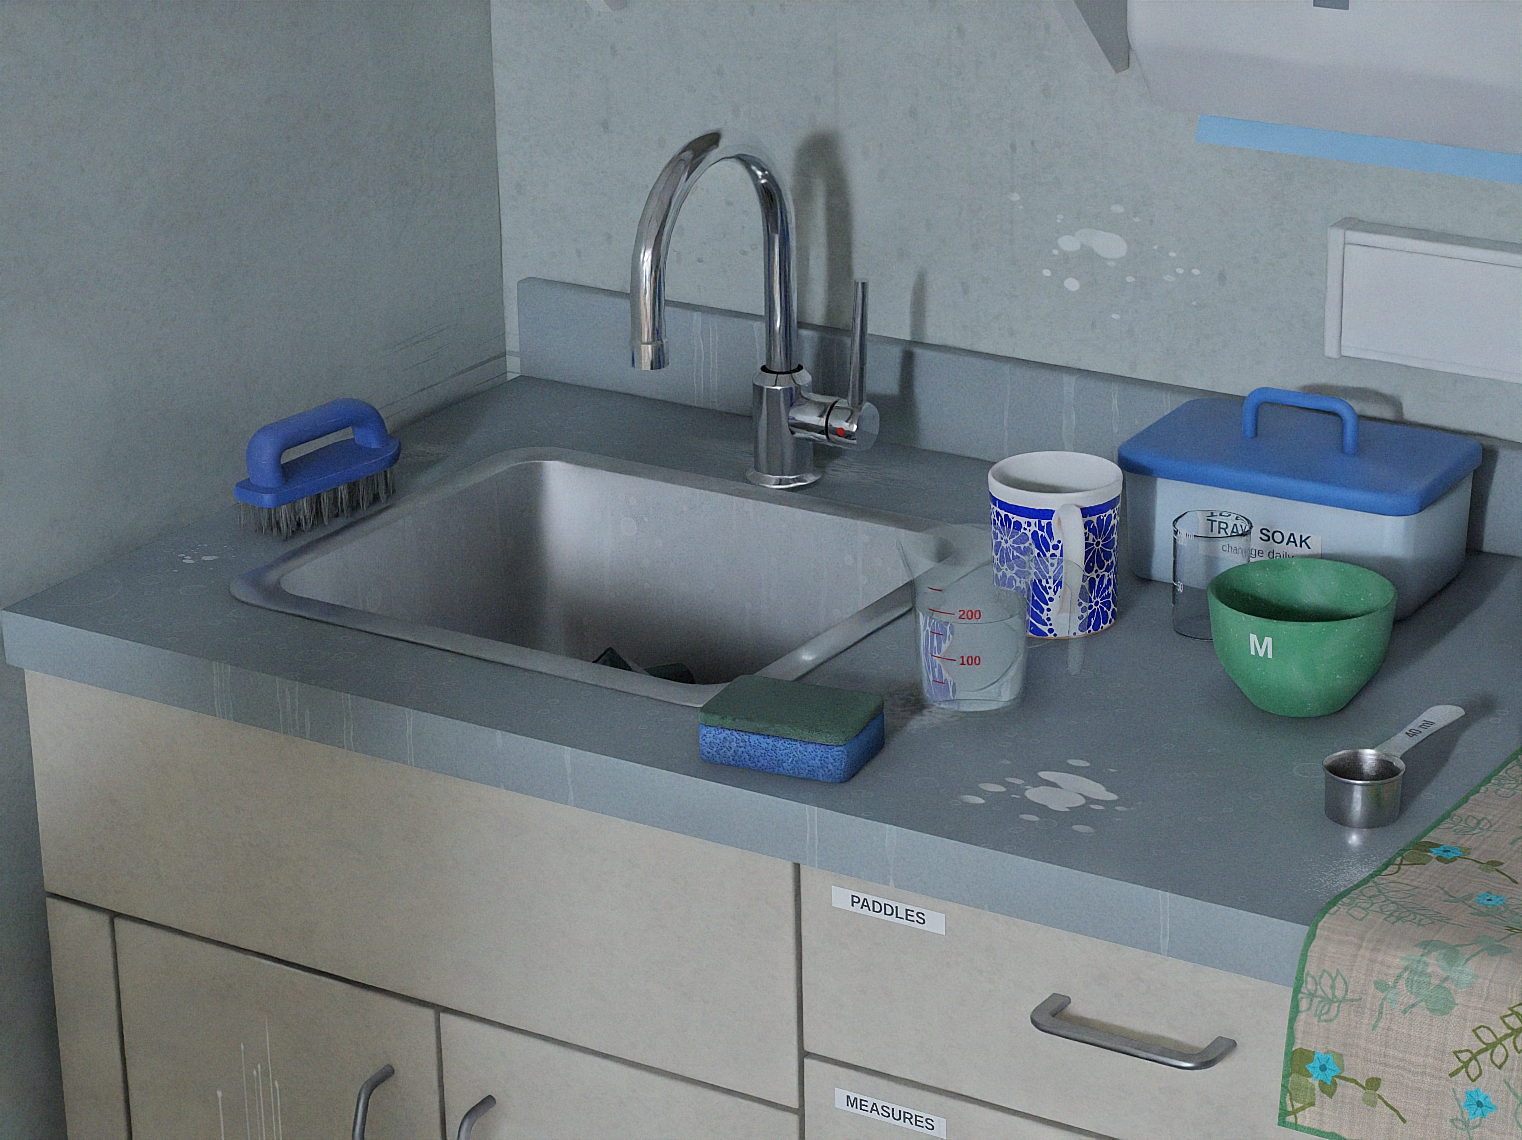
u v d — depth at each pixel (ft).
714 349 9.414
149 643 8.111
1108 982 7.074
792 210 8.750
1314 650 7.469
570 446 9.248
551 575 9.213
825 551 8.777
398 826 7.928
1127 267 8.793
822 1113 7.544
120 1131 8.685
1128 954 7.030
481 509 9.026
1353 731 7.547
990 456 9.072
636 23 9.325
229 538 8.698
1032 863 7.031
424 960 8.005
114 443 8.652
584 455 9.159
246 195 8.886
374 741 7.832
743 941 7.519
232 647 8.080
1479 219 8.286
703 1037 7.651
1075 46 8.691
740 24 9.163
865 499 8.855
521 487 9.130
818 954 7.426
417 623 8.164
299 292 9.109
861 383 8.779
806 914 7.412
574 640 9.246
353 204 9.222
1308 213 8.503
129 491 8.723
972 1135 7.357
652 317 8.360
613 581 9.134
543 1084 7.928
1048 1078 7.216
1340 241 8.370
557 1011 7.844
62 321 8.440
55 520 8.532
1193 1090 7.044
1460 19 7.701
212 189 8.782
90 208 8.452
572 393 9.628
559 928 7.772
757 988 7.536
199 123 8.706
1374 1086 6.663
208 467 8.941
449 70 9.447
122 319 8.603
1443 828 7.106
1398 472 8.070
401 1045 8.117
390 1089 8.175
